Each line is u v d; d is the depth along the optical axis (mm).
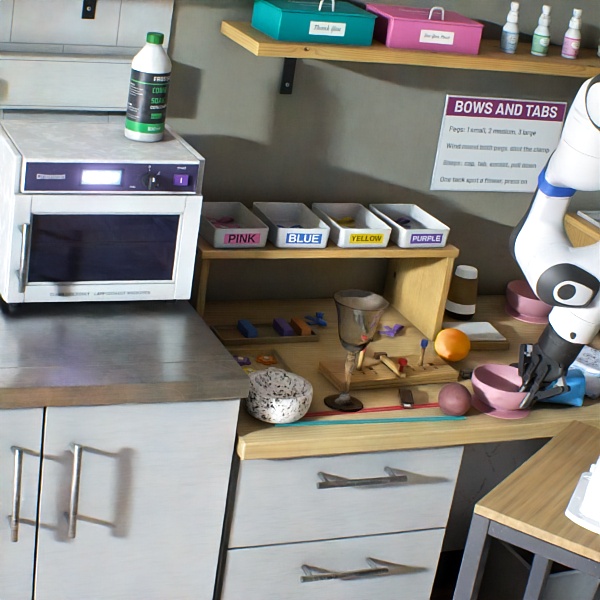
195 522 2281
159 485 2224
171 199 2319
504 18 2798
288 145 2726
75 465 2100
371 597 2514
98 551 2230
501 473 3256
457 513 3253
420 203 2898
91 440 2142
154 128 2368
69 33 2457
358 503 2411
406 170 2853
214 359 2233
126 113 2379
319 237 2561
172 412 2179
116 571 2260
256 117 2675
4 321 2253
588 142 2085
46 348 2179
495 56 2619
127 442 2169
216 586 2390
